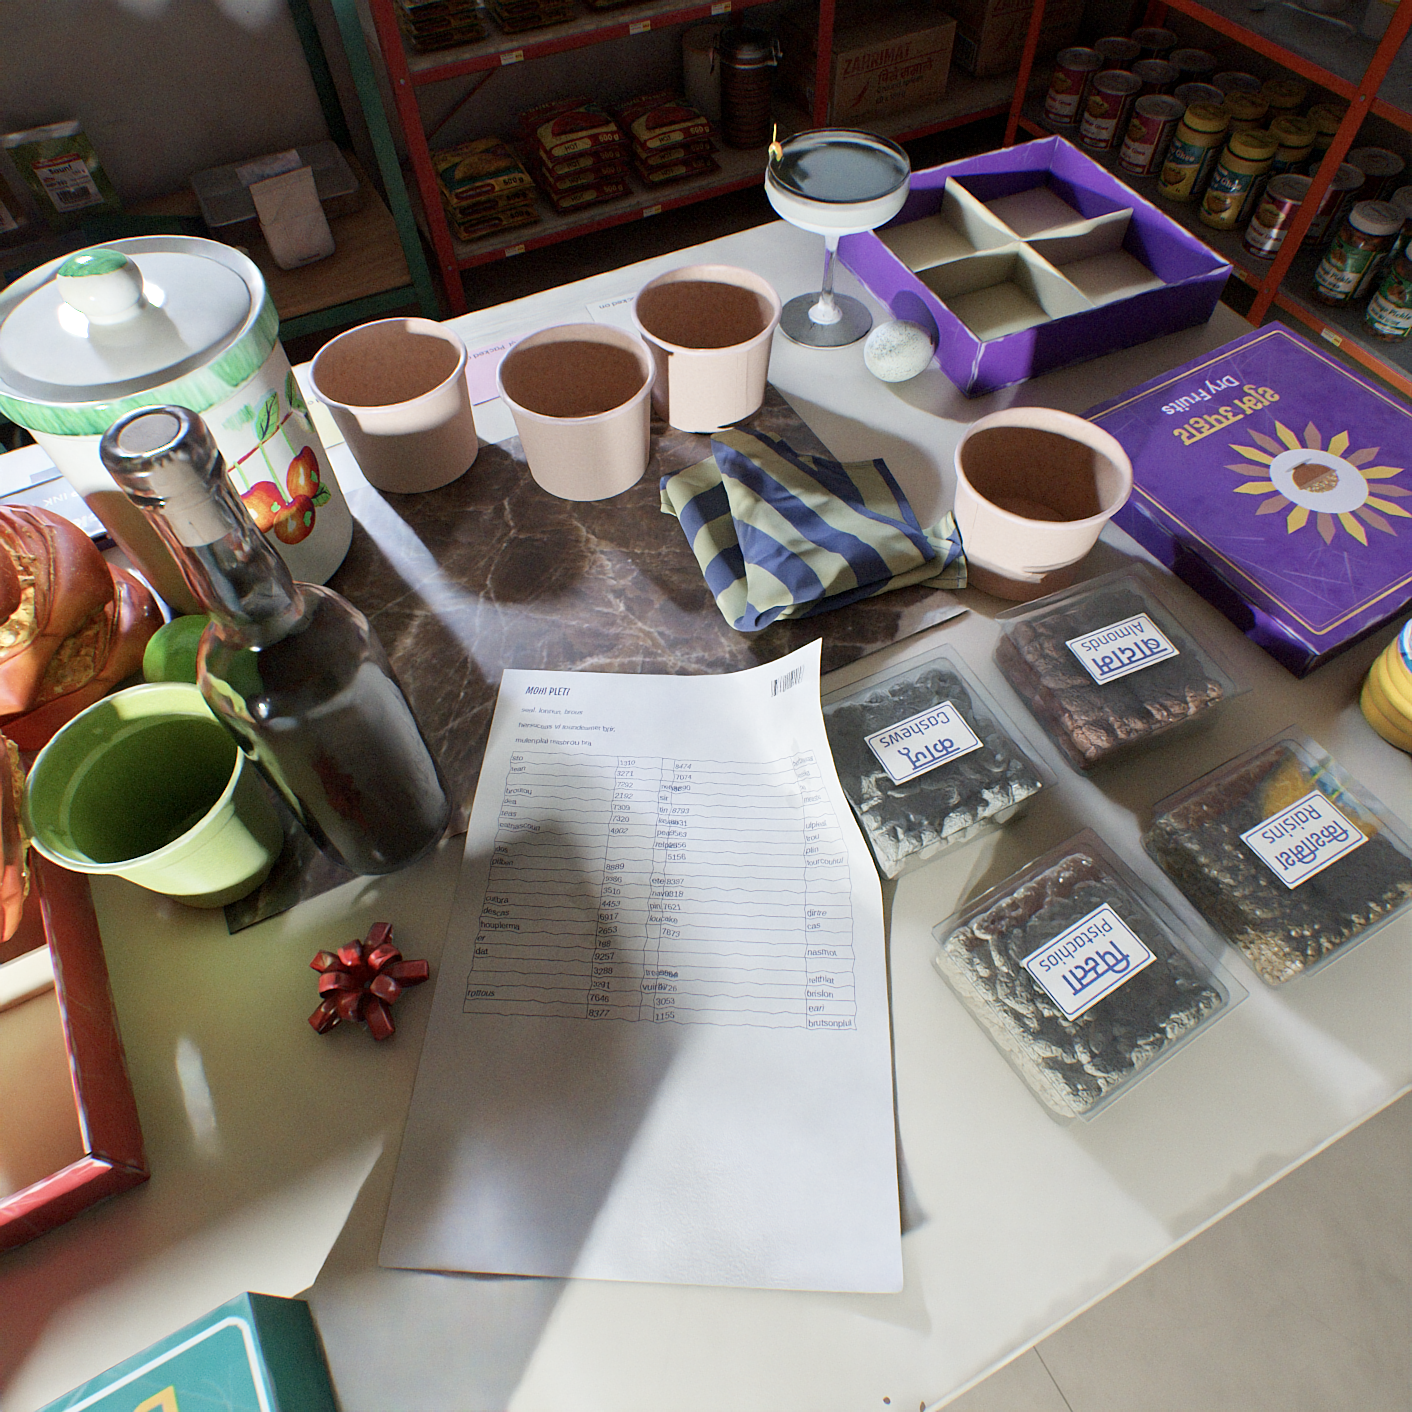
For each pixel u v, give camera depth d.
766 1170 0.409
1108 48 2.269
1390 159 1.970
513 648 0.566
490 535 0.617
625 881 0.483
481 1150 0.415
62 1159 0.413
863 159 0.661
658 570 0.598
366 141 2.170
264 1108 0.427
